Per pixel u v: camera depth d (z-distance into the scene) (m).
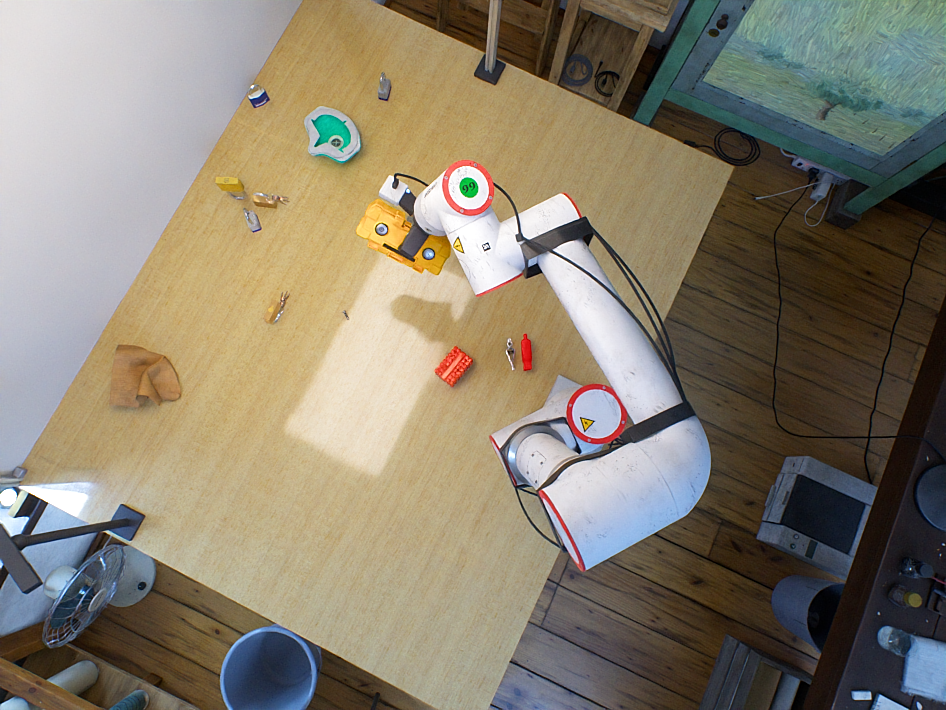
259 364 1.460
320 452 1.429
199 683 2.186
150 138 1.318
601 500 0.793
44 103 1.042
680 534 2.284
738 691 2.008
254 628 2.217
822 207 2.493
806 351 2.399
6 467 1.372
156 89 1.269
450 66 1.587
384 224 1.148
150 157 1.345
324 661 2.202
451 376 1.413
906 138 1.955
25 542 1.049
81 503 1.405
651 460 0.809
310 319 1.478
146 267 1.494
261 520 1.403
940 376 1.671
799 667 2.216
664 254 1.513
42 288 1.228
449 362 1.421
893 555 1.582
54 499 1.406
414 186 1.534
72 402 1.441
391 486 1.418
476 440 1.437
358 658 1.359
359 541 1.398
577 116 1.569
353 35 1.598
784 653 2.223
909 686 1.527
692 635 2.229
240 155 1.542
